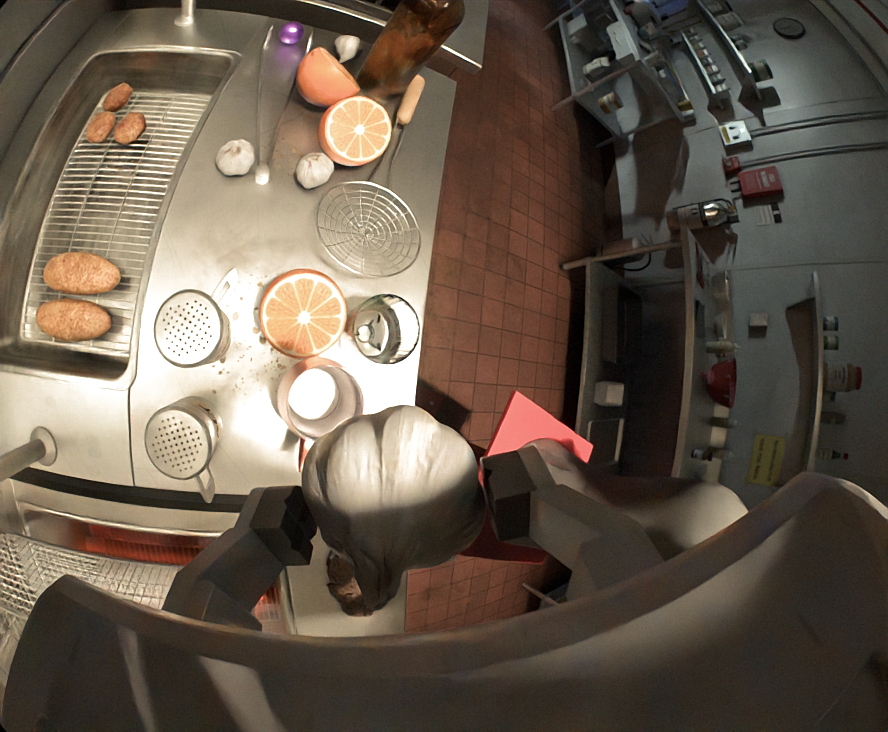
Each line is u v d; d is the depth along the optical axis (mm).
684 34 1242
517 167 1777
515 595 1928
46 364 183
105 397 229
